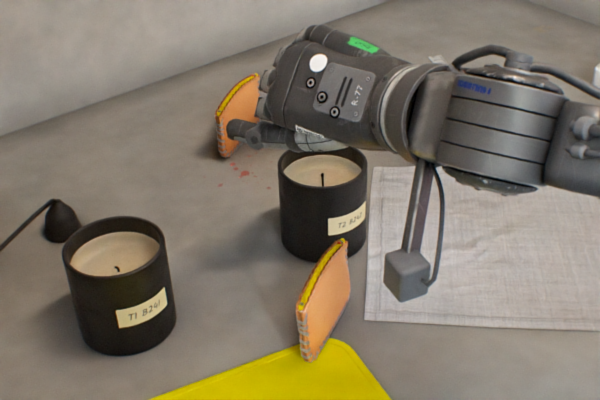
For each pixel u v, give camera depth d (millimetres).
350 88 559
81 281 632
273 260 765
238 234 799
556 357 655
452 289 723
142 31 1022
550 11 1205
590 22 1168
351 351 665
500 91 458
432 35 1152
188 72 1086
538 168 467
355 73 560
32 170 905
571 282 725
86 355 675
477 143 465
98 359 671
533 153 463
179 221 820
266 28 1138
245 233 800
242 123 639
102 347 669
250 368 654
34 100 975
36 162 918
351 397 626
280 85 591
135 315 650
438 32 1159
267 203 839
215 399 629
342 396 627
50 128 979
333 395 629
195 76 1075
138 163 909
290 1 1143
